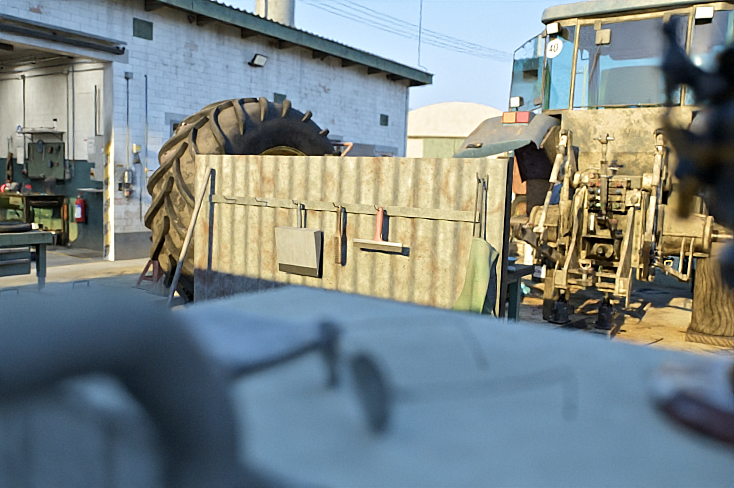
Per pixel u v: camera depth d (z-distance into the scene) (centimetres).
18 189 970.8
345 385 38.7
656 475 28.1
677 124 34.5
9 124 1128.3
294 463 27.9
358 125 1345.6
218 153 432.9
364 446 30.0
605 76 606.8
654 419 35.0
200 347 20.5
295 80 1167.6
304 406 34.9
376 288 274.2
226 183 325.1
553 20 608.1
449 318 59.0
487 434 32.0
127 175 887.1
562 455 29.8
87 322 17.0
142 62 896.1
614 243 525.8
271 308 60.4
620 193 534.9
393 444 30.3
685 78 34.1
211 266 335.2
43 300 16.5
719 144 32.8
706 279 538.2
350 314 59.1
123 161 884.8
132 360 18.3
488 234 243.0
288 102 487.2
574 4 590.9
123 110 877.7
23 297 16.2
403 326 55.1
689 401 33.3
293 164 297.2
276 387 37.9
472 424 33.2
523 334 53.8
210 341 45.5
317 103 1226.5
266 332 48.3
